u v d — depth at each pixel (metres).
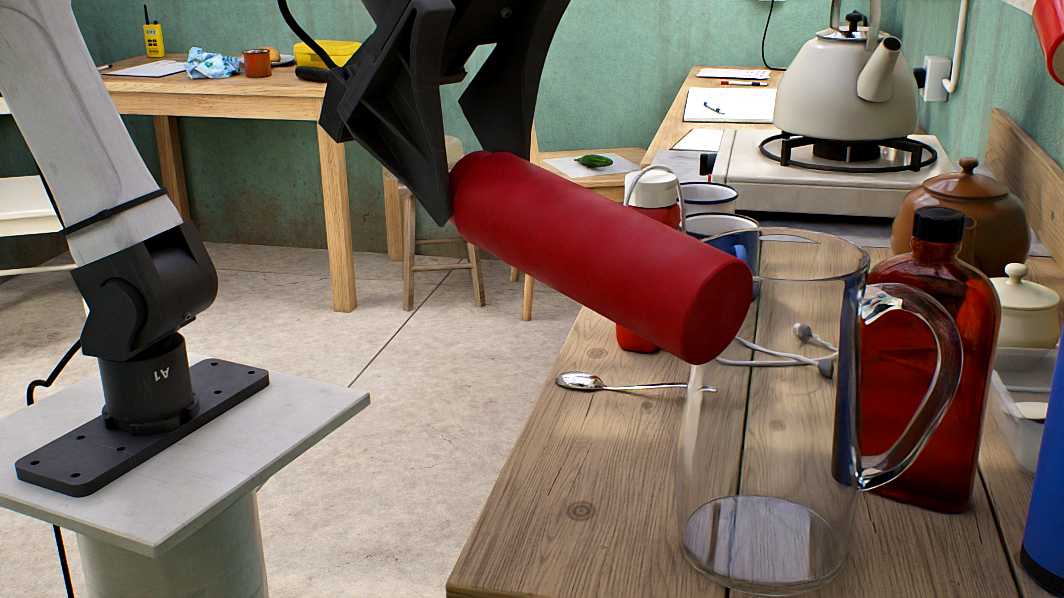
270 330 3.283
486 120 0.613
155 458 0.750
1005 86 1.639
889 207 1.344
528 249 0.529
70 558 2.158
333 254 3.346
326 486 2.409
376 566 2.118
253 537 0.824
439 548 2.174
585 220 0.511
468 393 2.848
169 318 0.723
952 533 0.714
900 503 0.750
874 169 1.362
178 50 3.870
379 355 3.092
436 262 3.870
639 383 0.939
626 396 0.915
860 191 1.345
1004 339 0.926
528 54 0.576
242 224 4.074
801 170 1.394
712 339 0.490
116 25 3.891
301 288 3.632
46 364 3.065
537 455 0.821
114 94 3.340
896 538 0.710
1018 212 1.068
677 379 0.946
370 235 3.965
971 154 1.876
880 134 1.387
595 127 3.619
